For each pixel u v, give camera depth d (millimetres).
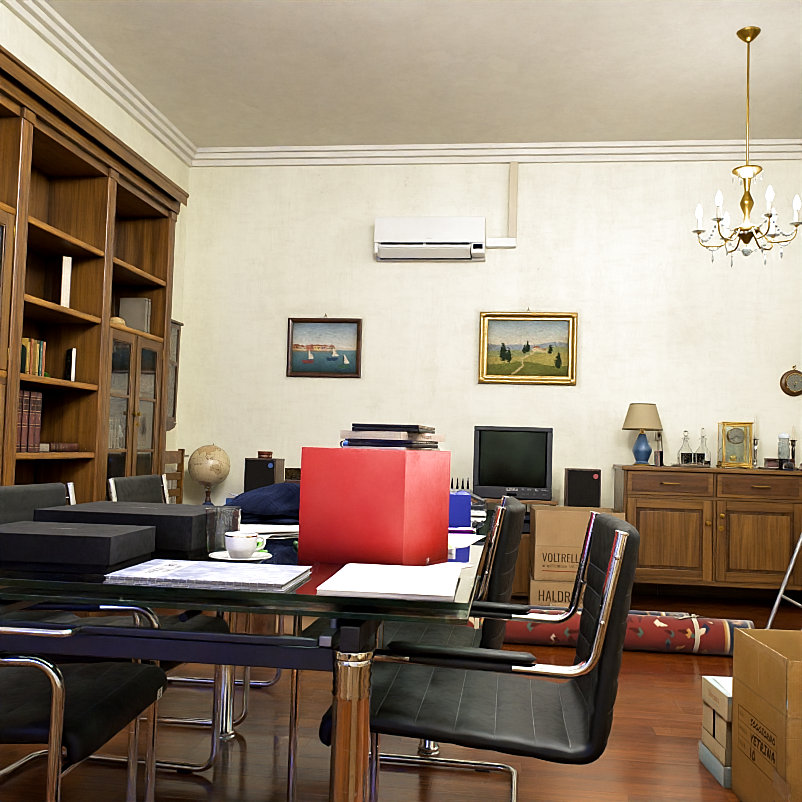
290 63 4924
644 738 2895
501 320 6111
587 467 5997
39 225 3857
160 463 5228
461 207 6208
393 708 1636
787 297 5891
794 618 5152
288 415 6285
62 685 1457
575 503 5431
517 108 5474
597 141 6011
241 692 3286
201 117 5787
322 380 6267
